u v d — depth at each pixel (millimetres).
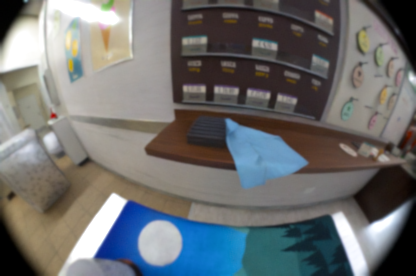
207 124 360
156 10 264
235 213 869
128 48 359
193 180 762
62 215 417
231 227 275
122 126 626
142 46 357
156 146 298
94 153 1065
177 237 238
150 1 237
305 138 355
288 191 663
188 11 249
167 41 339
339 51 181
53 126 664
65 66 450
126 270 93
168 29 310
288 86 322
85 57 399
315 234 172
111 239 178
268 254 172
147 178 930
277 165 232
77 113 728
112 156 911
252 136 360
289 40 236
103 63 410
